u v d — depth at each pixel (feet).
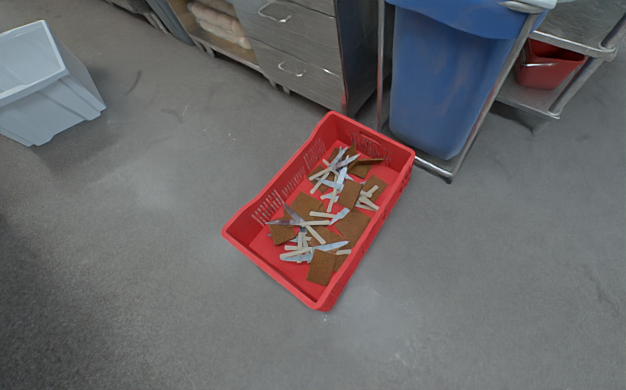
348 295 3.163
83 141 4.484
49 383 2.798
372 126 4.499
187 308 3.134
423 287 3.188
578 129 4.358
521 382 2.707
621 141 4.214
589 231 3.487
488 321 2.990
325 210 3.682
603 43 2.941
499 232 3.510
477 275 3.243
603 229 3.496
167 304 3.161
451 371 2.767
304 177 3.934
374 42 3.552
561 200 3.722
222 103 4.867
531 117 4.515
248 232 3.321
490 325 2.970
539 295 3.113
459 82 2.613
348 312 3.071
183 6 4.774
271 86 5.070
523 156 4.114
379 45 2.728
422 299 3.122
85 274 3.362
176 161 4.226
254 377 2.782
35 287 3.296
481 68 2.373
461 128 3.086
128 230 3.650
